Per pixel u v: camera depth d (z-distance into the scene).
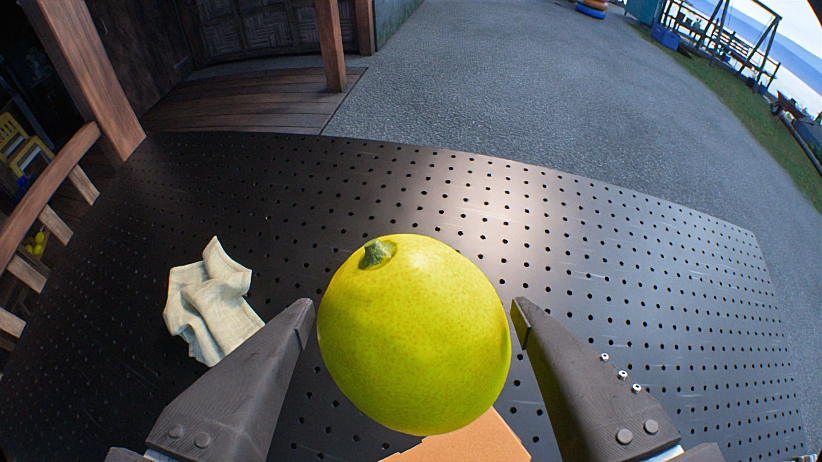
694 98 2.340
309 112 1.751
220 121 1.778
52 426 0.168
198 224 0.361
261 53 2.362
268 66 2.255
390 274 0.099
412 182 0.395
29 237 1.159
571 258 0.330
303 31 2.210
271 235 0.350
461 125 1.643
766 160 1.816
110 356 0.245
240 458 0.052
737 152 1.788
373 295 0.096
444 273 0.103
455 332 0.096
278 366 0.082
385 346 0.092
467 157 0.424
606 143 1.612
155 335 0.269
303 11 2.051
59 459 0.147
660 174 1.481
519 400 0.246
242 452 0.053
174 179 0.417
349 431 0.232
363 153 0.429
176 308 0.263
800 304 0.891
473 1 3.578
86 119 0.437
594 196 0.386
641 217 0.366
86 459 0.161
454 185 0.392
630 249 0.335
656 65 2.772
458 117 1.689
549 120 1.711
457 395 0.098
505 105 1.785
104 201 0.400
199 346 0.247
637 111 1.907
